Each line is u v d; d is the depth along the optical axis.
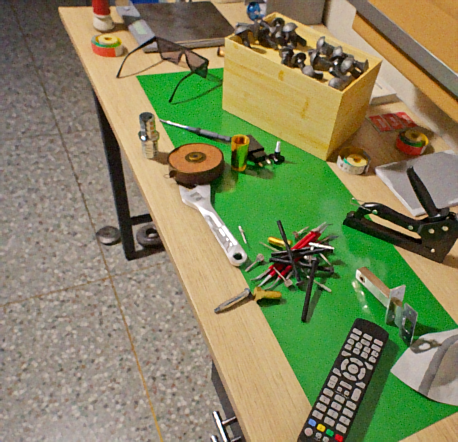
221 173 0.857
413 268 0.794
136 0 2.063
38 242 1.834
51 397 1.465
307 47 0.985
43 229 1.878
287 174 0.908
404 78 1.140
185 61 1.125
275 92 0.917
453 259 0.822
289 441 0.579
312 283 0.719
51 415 1.432
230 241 0.761
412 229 0.789
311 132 0.927
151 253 1.873
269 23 1.006
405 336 0.675
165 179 0.851
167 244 0.753
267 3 1.248
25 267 1.753
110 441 1.405
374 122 1.068
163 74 1.073
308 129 0.927
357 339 0.660
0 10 2.889
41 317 1.631
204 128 0.965
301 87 0.879
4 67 2.535
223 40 1.188
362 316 0.713
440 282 0.782
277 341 0.665
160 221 0.783
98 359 1.559
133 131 0.927
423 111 1.111
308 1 1.297
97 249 1.849
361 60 0.969
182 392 1.524
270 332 0.673
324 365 0.650
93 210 1.979
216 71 1.115
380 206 0.787
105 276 1.773
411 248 0.812
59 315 1.644
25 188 2.006
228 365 0.631
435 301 0.753
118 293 1.732
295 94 0.895
